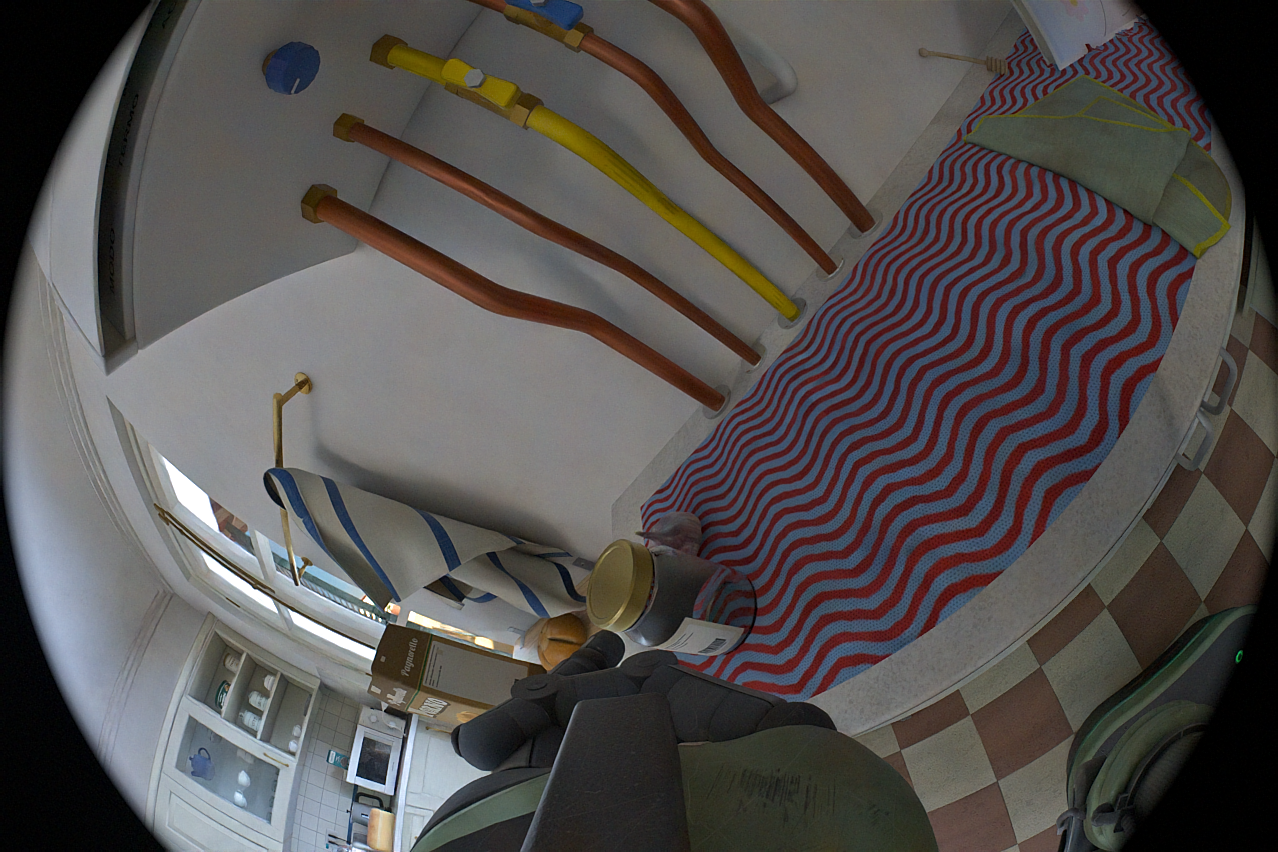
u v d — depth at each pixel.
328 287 0.313
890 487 0.190
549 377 0.408
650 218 0.325
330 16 0.073
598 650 0.136
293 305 0.313
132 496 0.439
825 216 0.330
